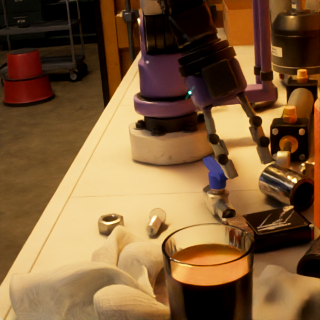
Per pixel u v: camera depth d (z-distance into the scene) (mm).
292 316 573
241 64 1734
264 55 1094
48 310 648
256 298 605
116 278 634
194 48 743
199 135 1059
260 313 583
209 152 1089
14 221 3160
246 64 1729
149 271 668
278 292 602
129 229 853
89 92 5503
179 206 909
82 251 805
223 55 737
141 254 678
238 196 924
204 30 747
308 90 1244
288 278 627
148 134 1072
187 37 744
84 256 792
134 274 684
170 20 751
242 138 1161
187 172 1027
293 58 1412
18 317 651
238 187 955
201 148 1069
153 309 592
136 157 1089
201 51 735
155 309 593
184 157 1060
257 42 1130
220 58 735
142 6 1019
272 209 819
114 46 3948
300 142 1019
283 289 600
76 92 5542
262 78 1108
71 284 633
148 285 641
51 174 3732
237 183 969
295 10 1430
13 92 5247
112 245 754
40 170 3809
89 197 964
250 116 767
